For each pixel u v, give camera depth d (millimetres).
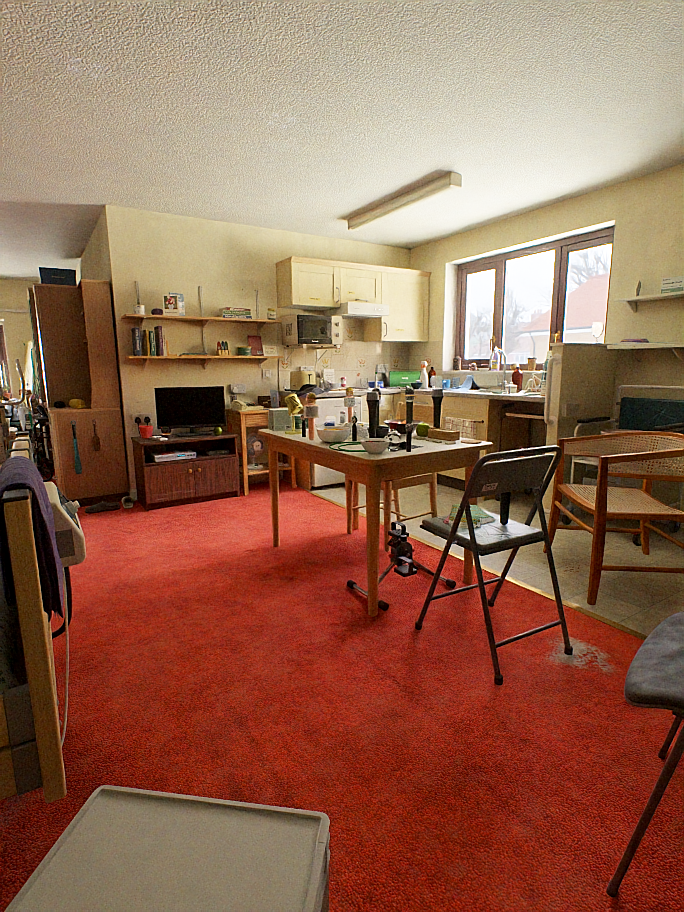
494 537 1859
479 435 4020
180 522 3587
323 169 3148
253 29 1832
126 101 2316
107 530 3430
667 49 1980
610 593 2400
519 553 2919
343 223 4352
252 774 1363
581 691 1690
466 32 1864
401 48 1953
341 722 1558
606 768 1369
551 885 1064
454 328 5119
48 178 3240
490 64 2065
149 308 4047
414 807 1256
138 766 1396
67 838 737
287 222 4300
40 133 2620
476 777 1344
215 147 2813
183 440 3916
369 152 2905
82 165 3040
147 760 1416
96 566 2809
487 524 2010
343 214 4092
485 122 2561
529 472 1874
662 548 2969
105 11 1731
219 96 2283
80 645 2009
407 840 1169
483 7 1734
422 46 1943
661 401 3267
